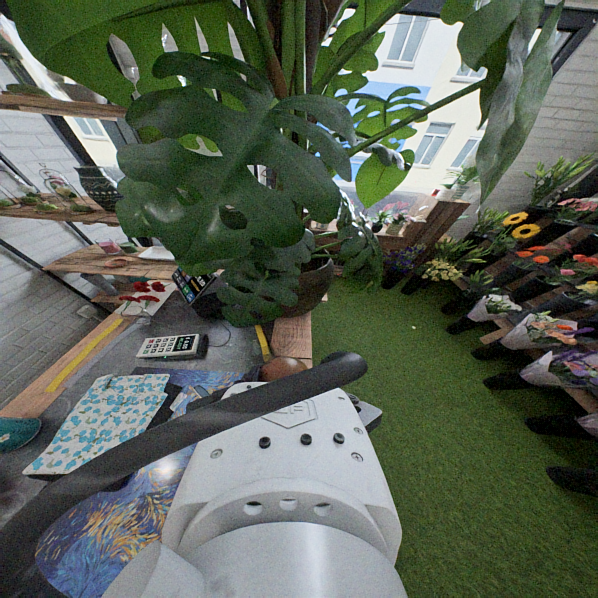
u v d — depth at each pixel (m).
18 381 1.007
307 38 0.237
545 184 1.614
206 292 0.643
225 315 0.412
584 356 1.001
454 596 0.745
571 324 1.208
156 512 0.341
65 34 0.159
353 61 0.367
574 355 1.083
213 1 0.183
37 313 1.053
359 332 1.759
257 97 0.164
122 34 0.177
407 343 1.697
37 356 1.073
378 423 0.151
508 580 0.782
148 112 0.159
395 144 0.583
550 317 1.220
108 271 1.037
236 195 0.171
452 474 1.029
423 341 1.728
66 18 0.155
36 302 1.043
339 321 1.861
